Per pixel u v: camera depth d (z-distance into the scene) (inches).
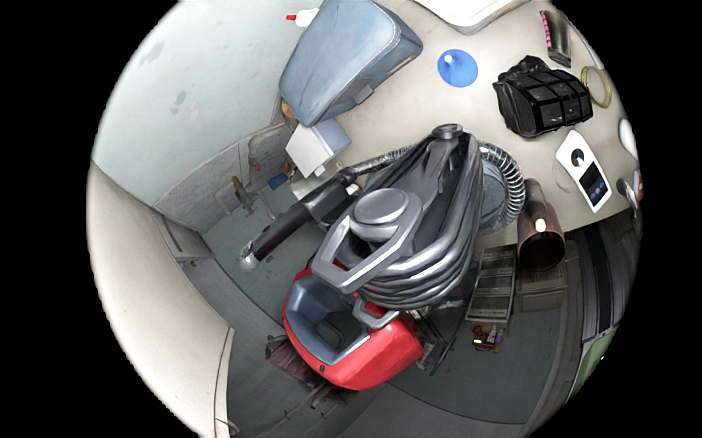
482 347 31.58
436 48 6.21
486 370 24.16
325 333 34.58
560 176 5.61
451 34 5.09
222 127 10.76
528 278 27.45
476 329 31.46
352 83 6.57
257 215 33.01
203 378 2.38
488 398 15.70
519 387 12.01
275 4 3.58
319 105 8.21
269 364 24.25
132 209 3.86
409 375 37.85
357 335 39.05
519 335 25.48
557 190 6.14
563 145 4.42
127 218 2.98
